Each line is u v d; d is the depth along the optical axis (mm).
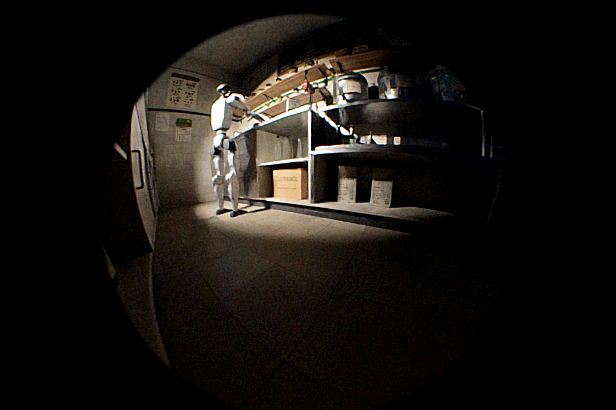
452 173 801
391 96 649
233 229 825
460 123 556
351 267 472
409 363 134
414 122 841
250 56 1263
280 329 245
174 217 1095
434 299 267
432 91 507
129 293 127
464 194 762
